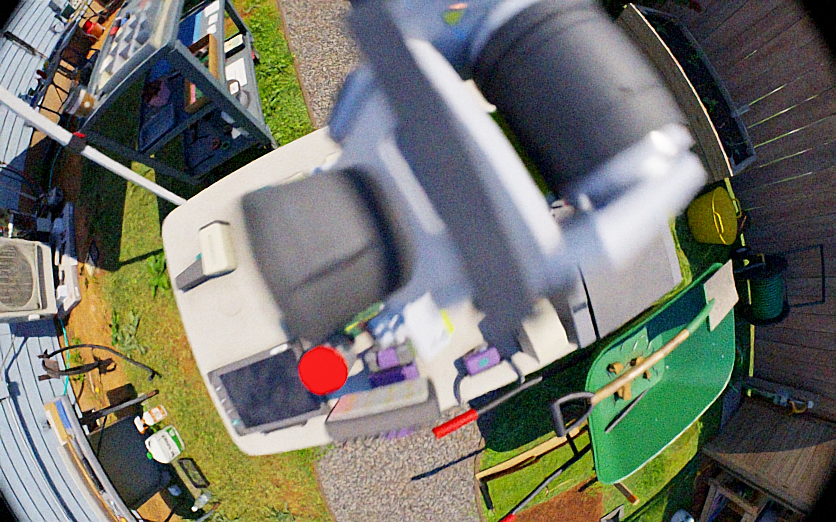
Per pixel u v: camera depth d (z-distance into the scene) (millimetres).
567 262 53
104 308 1253
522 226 63
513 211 63
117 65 379
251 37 1136
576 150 63
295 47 1306
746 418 996
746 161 855
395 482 1221
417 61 51
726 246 1253
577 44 51
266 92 1275
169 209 1235
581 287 447
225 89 734
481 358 469
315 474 1213
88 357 1258
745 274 1018
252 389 493
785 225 761
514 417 1229
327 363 410
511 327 55
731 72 773
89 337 1244
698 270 1253
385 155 87
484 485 1171
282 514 1182
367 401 305
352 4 1324
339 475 1222
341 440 269
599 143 57
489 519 1201
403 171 87
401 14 54
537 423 1227
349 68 1300
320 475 1216
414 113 53
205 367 507
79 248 1271
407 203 89
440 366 508
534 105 66
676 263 448
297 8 1327
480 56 69
